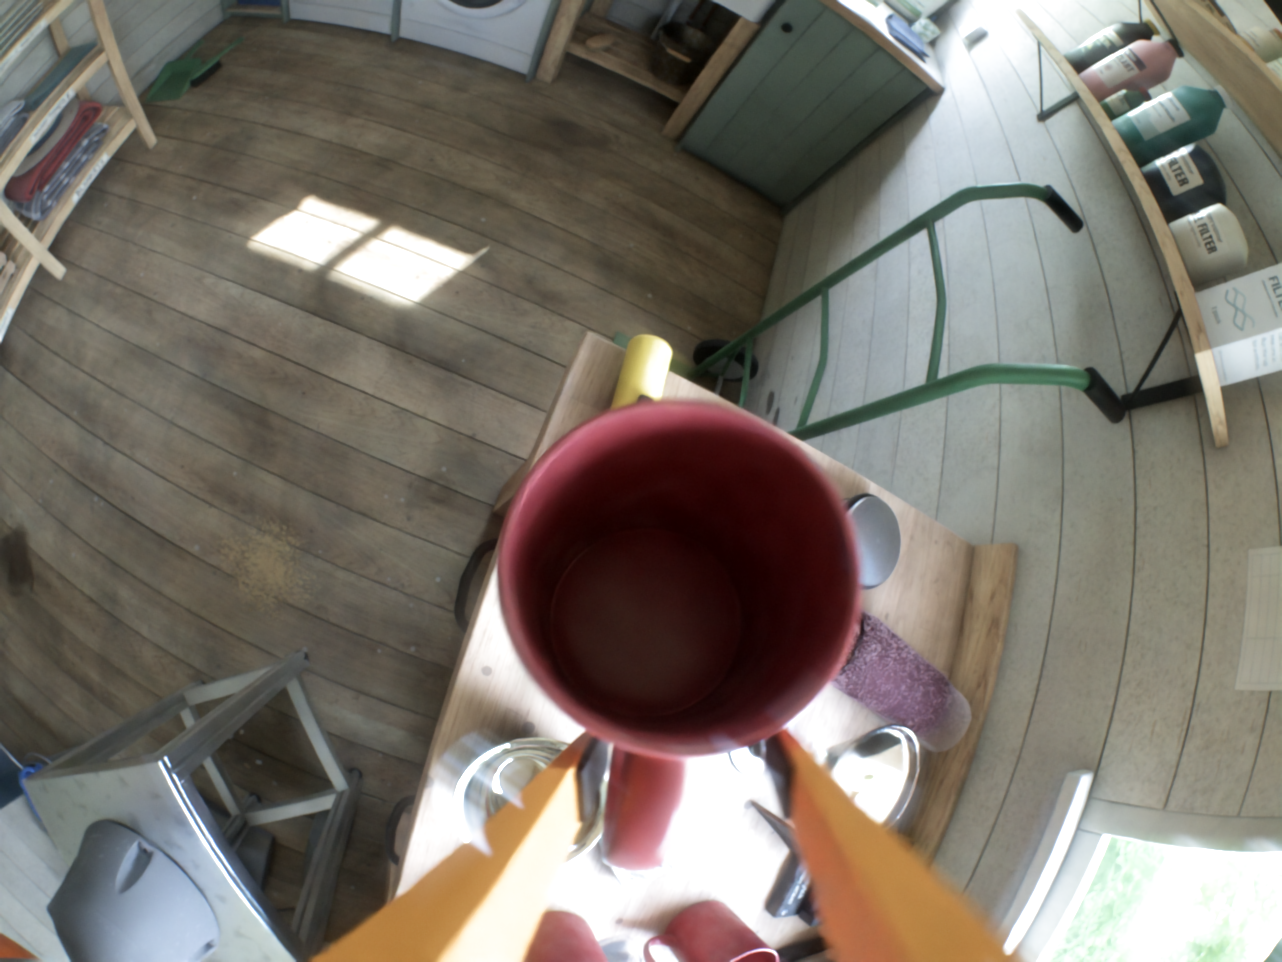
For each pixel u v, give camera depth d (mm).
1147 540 351
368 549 1122
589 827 321
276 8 1019
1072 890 240
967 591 578
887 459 859
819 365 869
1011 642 495
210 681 905
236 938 293
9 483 641
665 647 184
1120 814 245
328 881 560
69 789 236
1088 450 467
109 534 827
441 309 1260
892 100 1077
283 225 1104
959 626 567
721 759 418
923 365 840
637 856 91
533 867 59
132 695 787
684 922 363
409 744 1083
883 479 852
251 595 990
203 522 959
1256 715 133
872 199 1189
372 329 1185
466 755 342
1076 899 234
